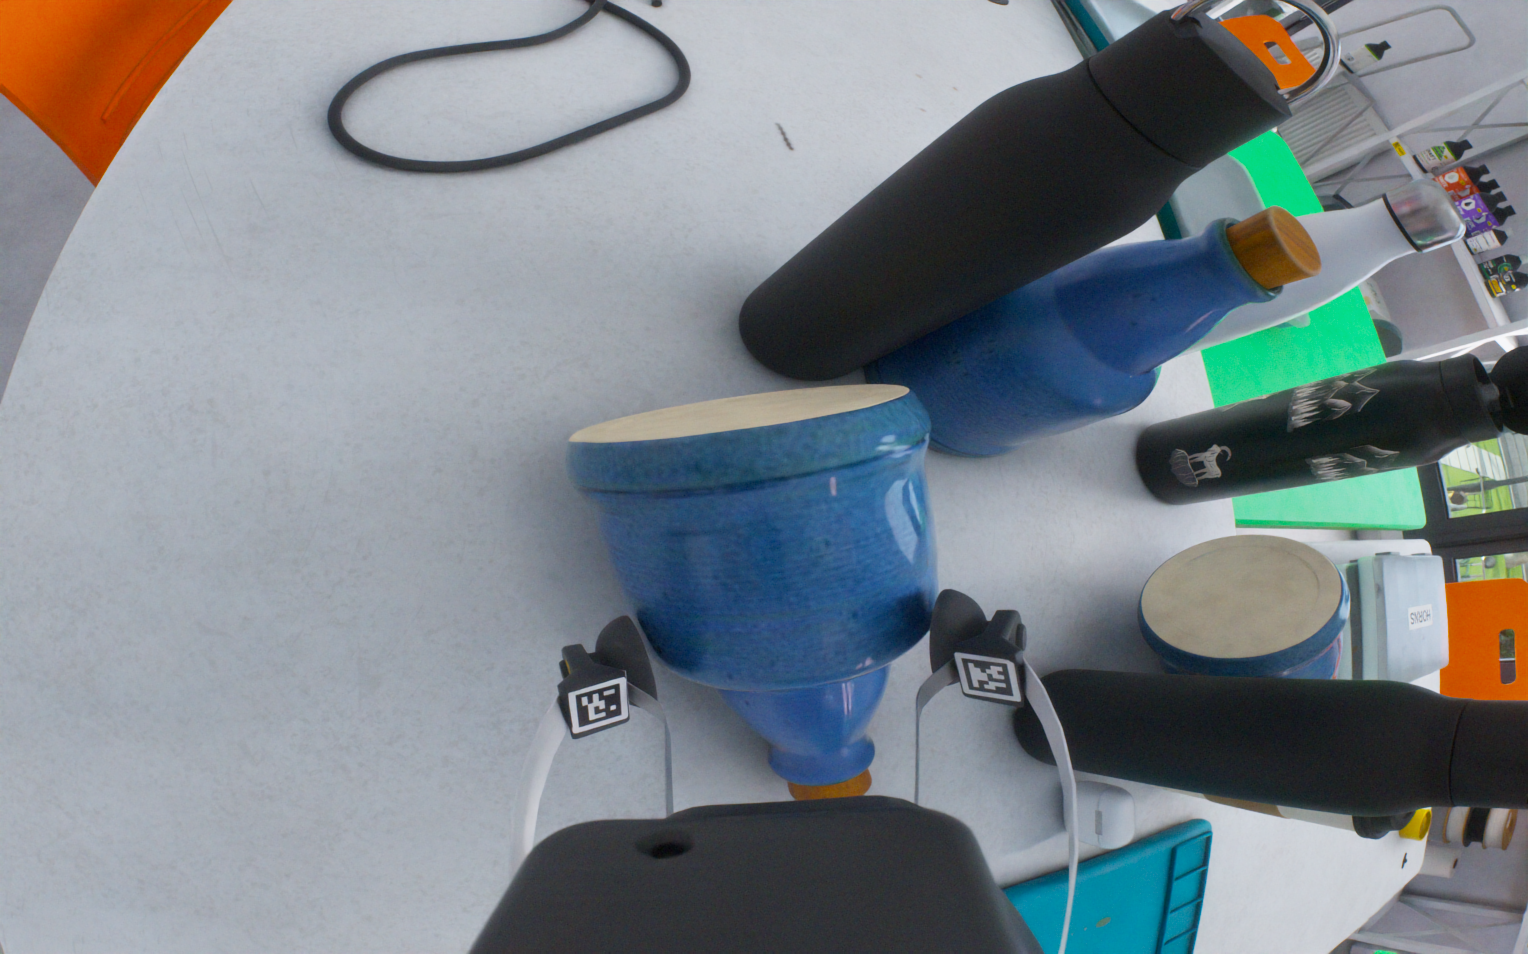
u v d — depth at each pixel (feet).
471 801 0.802
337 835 0.717
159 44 1.249
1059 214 0.614
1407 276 6.481
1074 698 1.068
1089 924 1.050
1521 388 0.861
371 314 0.928
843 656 0.692
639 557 0.700
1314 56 6.877
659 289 1.127
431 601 0.864
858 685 0.786
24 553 0.649
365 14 1.039
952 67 1.716
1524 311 5.160
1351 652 1.660
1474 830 4.070
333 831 0.717
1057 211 0.611
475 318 0.990
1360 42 6.396
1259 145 2.914
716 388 1.118
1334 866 1.667
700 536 0.654
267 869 0.662
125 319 0.774
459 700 0.840
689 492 0.628
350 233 0.941
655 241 1.150
